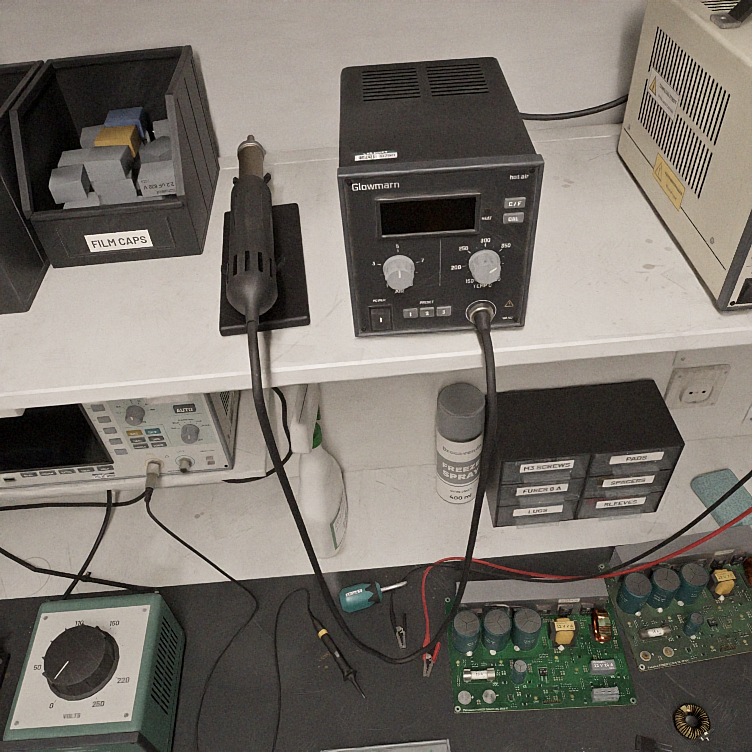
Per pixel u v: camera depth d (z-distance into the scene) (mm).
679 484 1018
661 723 786
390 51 683
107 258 597
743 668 823
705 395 978
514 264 460
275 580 946
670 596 853
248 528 1010
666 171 566
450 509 1012
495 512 956
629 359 935
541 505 993
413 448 1044
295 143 747
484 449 490
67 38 652
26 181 553
